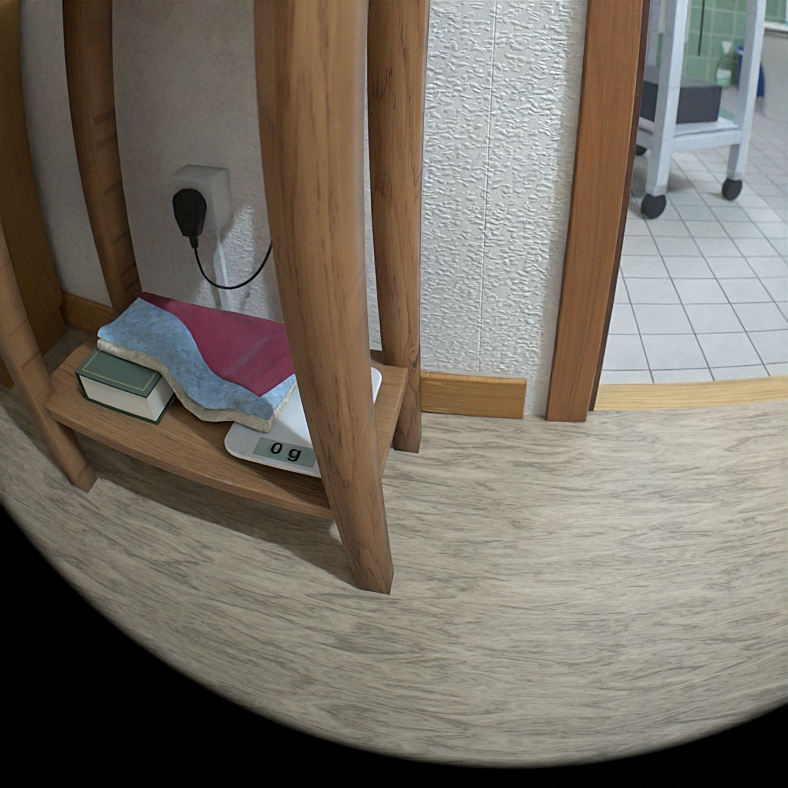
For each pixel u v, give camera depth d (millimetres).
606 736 258
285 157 294
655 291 1088
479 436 691
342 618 385
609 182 630
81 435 518
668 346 907
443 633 386
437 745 246
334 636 359
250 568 419
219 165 654
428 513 551
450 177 649
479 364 717
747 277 1141
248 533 467
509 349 710
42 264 660
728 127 1502
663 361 866
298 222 305
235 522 478
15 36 584
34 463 429
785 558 455
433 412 731
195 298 710
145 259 697
